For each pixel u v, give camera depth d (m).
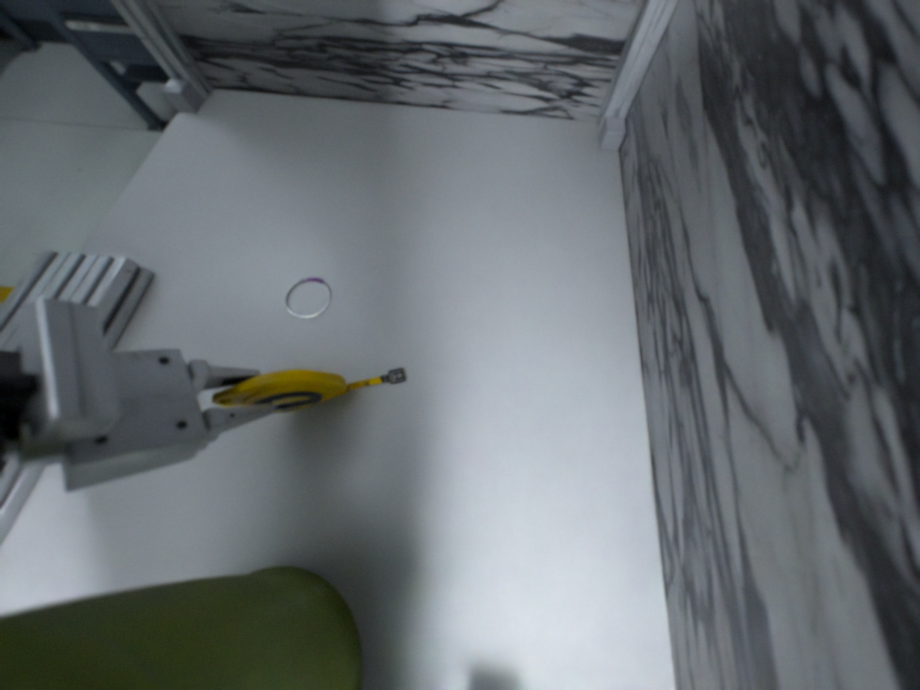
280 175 0.529
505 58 0.520
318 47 0.530
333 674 0.217
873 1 0.189
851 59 0.198
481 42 0.503
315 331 0.425
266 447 0.369
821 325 0.200
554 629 0.312
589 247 0.489
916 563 0.148
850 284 0.186
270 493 0.351
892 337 0.165
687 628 0.289
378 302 0.444
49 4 1.193
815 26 0.223
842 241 0.193
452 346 0.422
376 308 0.440
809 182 0.217
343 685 0.227
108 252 0.464
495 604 0.318
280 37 0.522
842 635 0.174
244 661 0.157
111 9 1.190
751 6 0.285
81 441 0.197
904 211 0.165
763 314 0.242
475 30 0.490
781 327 0.227
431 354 0.417
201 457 0.363
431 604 0.317
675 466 0.328
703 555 0.279
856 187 0.188
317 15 0.491
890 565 0.157
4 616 0.137
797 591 0.199
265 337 0.420
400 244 0.482
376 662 0.299
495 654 0.304
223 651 0.153
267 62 0.559
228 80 0.593
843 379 0.185
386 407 0.389
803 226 0.218
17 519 0.336
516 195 0.525
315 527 0.340
